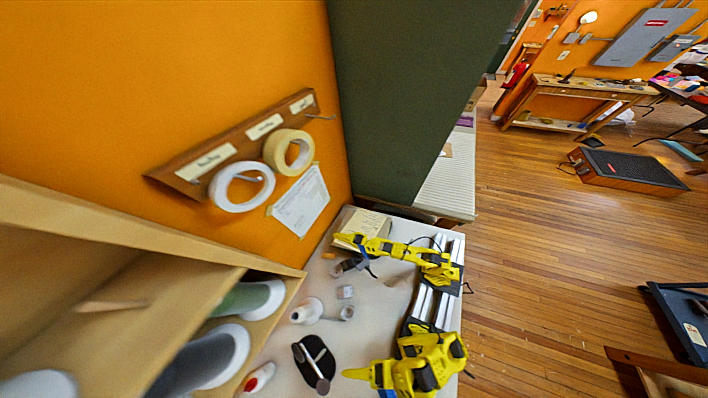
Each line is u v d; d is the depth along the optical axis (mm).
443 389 513
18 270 142
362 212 835
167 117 200
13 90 123
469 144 1371
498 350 1126
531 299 1317
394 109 504
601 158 2212
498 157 2485
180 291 185
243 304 283
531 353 1118
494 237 1657
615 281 1402
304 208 570
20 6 116
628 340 1161
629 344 1147
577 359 1099
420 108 479
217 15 208
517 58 4693
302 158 385
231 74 244
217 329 330
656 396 905
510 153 2548
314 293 679
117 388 139
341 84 487
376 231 767
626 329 1199
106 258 186
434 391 315
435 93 435
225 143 249
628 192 2042
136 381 141
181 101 206
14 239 136
